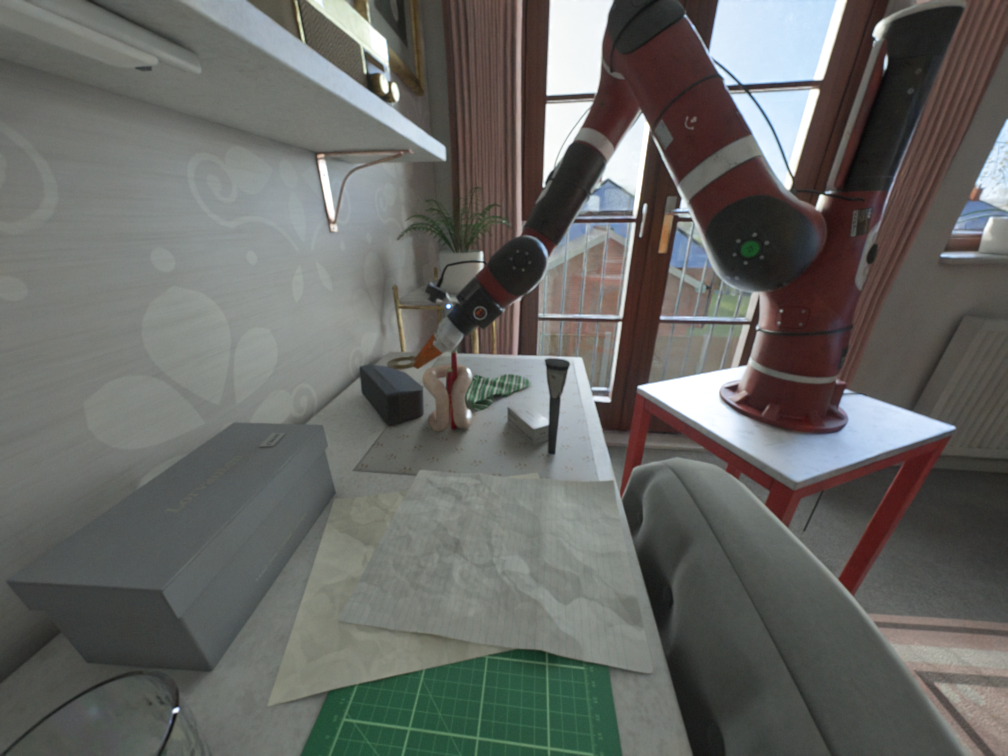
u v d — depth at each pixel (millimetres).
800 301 615
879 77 465
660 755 240
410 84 1087
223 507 310
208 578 278
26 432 307
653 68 505
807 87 1248
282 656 297
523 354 1778
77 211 335
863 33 1178
